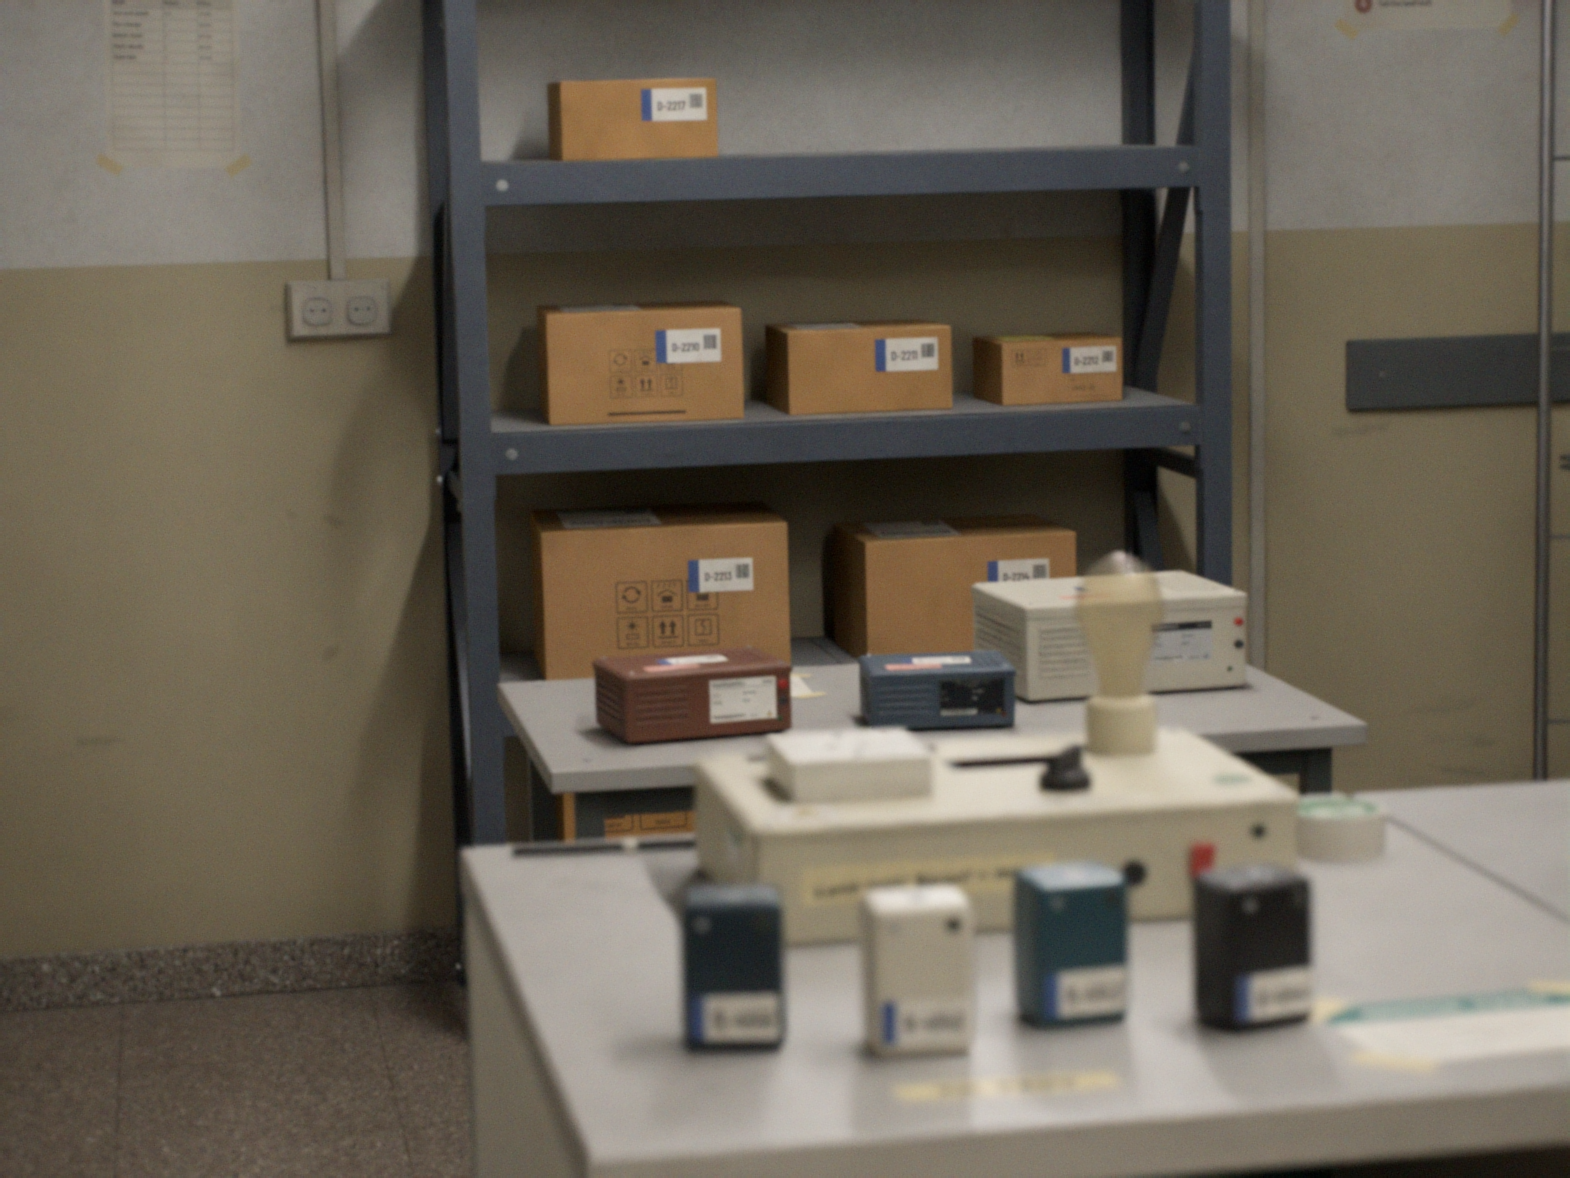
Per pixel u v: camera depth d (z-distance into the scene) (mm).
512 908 1961
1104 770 1978
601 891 1999
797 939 1854
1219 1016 1664
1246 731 3576
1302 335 5596
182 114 5202
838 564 5345
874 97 5404
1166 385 5564
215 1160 4548
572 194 4890
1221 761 1997
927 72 5414
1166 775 1959
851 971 1800
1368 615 5689
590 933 1897
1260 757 3619
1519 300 5659
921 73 5413
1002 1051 1641
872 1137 1510
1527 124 5617
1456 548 5702
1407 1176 2099
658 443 4966
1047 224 5487
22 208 5179
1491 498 5700
